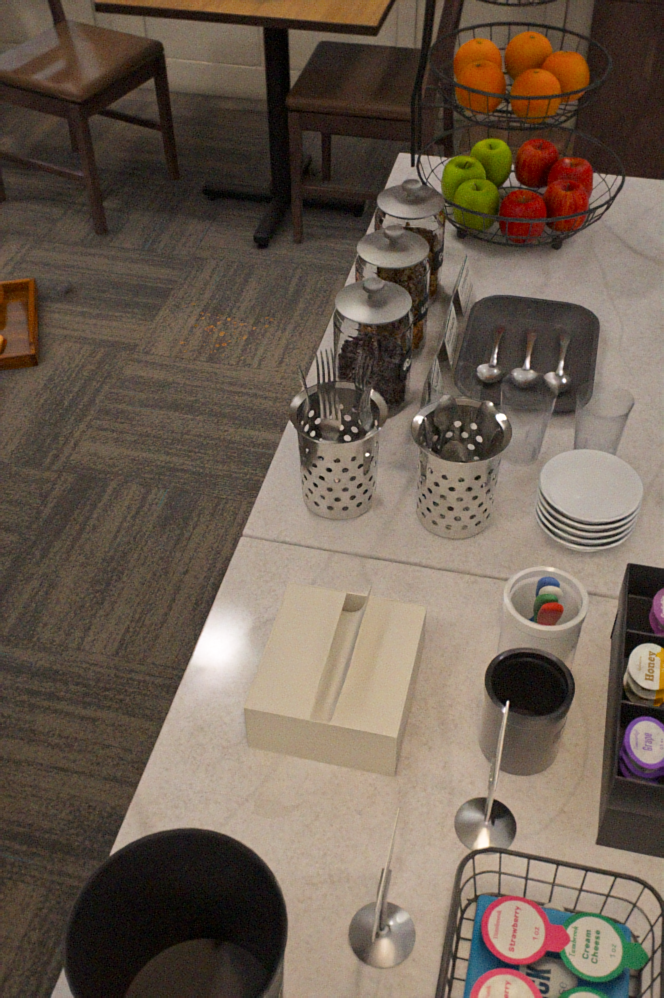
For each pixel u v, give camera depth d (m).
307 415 1.306
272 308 3.148
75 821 1.987
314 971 0.937
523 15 3.708
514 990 0.878
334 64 3.225
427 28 1.616
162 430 2.766
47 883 1.903
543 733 1.019
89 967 0.831
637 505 1.224
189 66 4.099
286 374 2.927
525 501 1.347
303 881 0.995
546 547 1.291
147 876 0.869
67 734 2.120
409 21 3.801
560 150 3.831
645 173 3.352
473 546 1.293
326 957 0.945
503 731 0.943
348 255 3.349
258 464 2.673
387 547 1.293
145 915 0.899
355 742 1.044
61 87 3.130
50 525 2.527
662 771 0.956
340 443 1.225
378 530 1.313
